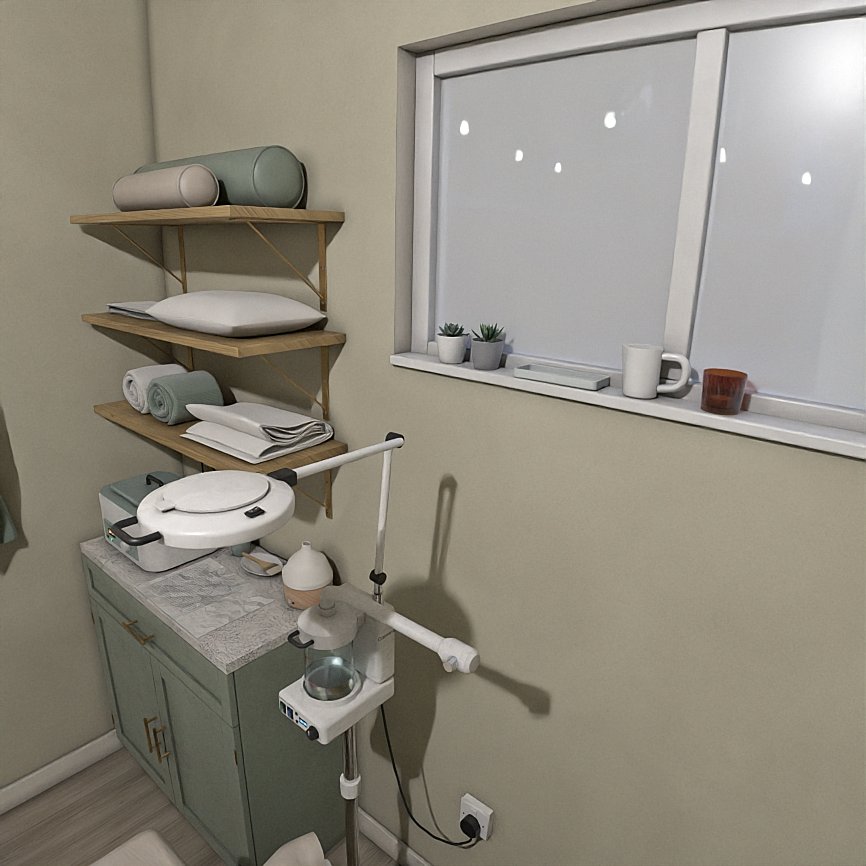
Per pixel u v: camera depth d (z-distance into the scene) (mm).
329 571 1619
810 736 950
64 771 2032
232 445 1449
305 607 1591
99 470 1947
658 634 1095
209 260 1785
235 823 1574
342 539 1649
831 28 800
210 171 1329
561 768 1315
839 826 945
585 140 1069
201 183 1310
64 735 2023
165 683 1691
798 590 921
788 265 907
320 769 1722
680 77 944
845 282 862
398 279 1335
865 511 838
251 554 1844
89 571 1905
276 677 1512
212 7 1537
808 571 905
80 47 1632
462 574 1385
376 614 1072
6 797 1888
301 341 1367
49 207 1671
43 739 1967
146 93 1801
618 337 1111
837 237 856
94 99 1694
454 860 1644
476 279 1286
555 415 1140
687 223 970
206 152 1684
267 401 1741
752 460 927
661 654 1099
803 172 866
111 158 1769
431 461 1372
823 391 912
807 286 896
